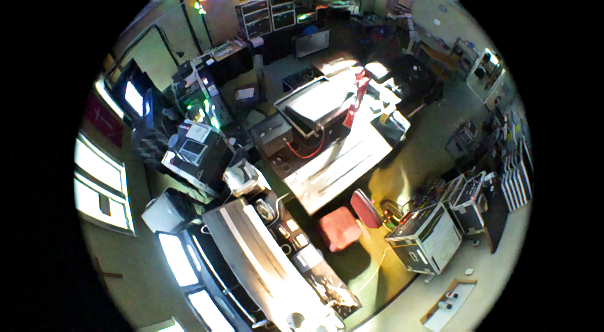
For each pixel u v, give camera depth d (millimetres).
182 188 2705
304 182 1936
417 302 1500
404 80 2503
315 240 2434
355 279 2221
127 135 2349
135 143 1288
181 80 1888
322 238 1991
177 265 953
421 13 3318
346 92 2086
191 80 2111
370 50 3909
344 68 2447
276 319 1093
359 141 2089
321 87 2251
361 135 2115
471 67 2994
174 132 1986
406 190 2635
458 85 3692
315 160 2012
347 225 2029
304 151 2052
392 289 2120
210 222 1367
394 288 2122
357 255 2342
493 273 682
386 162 2799
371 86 2270
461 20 2030
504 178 1017
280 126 1852
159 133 1453
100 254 680
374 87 2242
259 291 1200
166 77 3330
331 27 4388
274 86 3383
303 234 1757
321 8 3973
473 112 3321
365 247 2376
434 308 1072
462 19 1949
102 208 1040
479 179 1265
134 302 801
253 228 1511
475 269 1033
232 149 1823
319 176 1955
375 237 2417
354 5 4002
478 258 1119
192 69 2226
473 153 2145
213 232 1330
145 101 1509
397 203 2571
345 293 1508
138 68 1932
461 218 1435
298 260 1641
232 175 1327
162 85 3415
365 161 2010
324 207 2586
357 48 3916
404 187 2652
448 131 3035
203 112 2150
